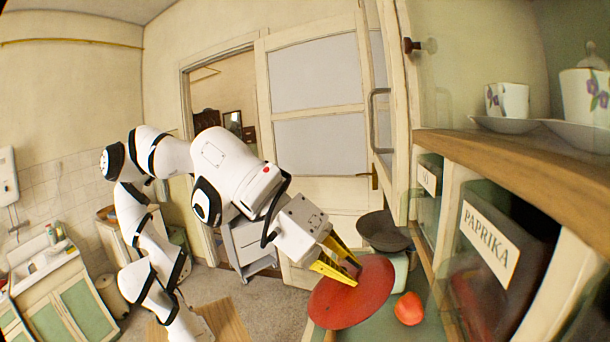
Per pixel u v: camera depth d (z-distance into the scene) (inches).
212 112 139.36
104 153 14.98
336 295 12.09
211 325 25.39
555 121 2.47
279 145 60.27
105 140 55.67
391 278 11.47
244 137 148.03
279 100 57.08
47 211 27.79
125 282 14.18
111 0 36.50
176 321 17.99
